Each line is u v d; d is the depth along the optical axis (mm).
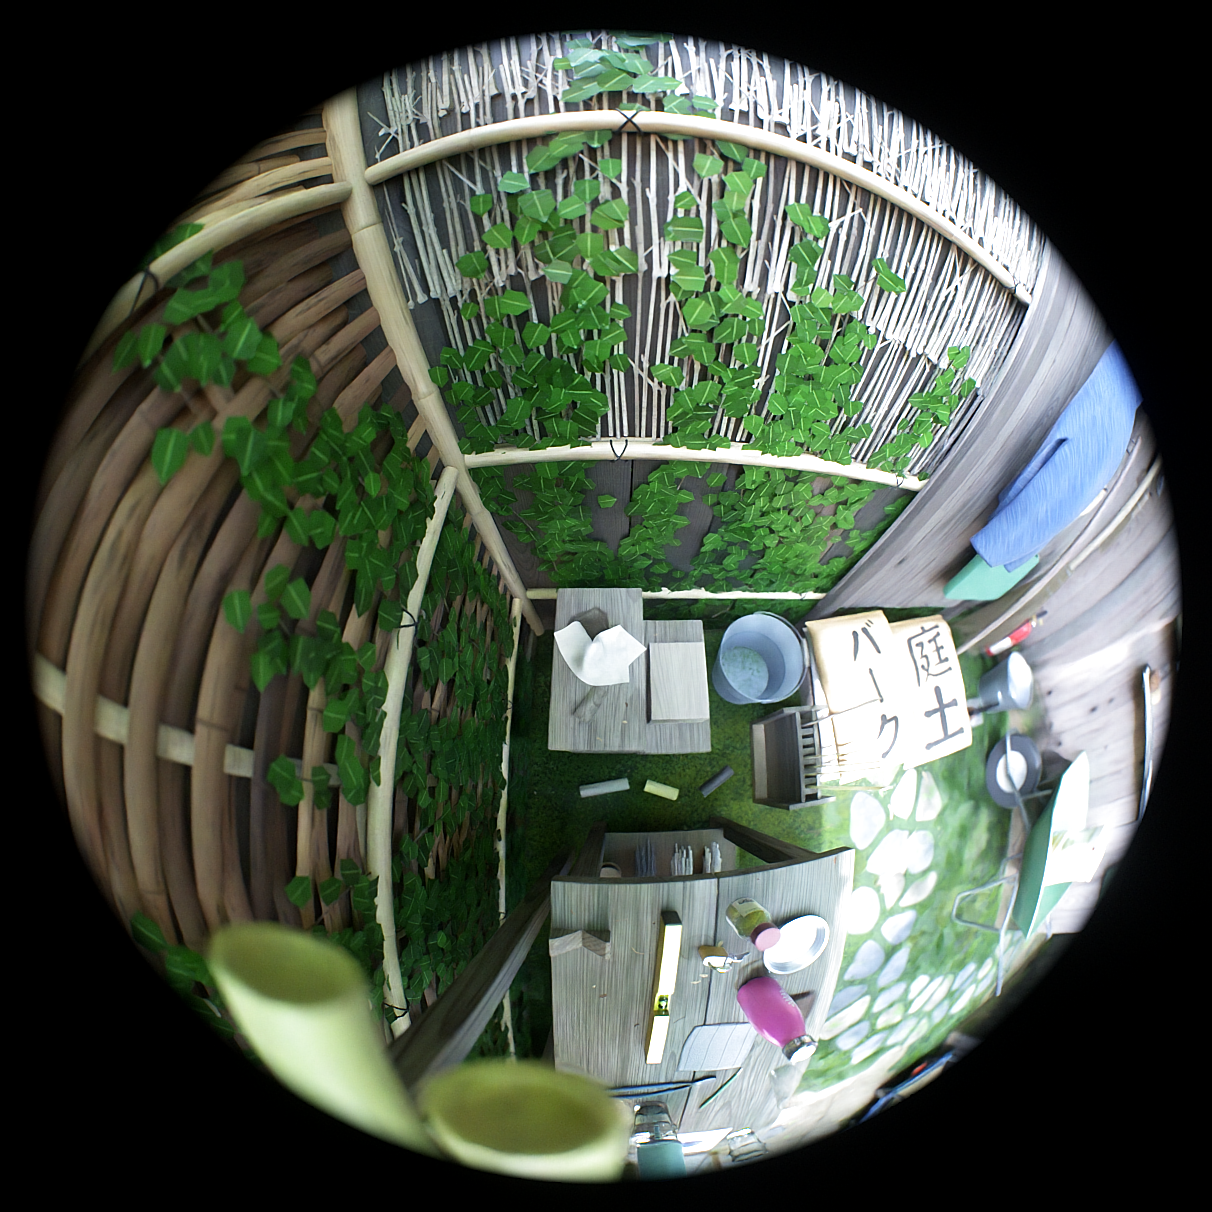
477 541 777
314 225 131
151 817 61
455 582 629
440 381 445
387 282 270
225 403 146
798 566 903
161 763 96
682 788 1111
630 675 851
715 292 321
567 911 378
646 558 911
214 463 150
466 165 156
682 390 475
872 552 754
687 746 973
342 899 254
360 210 154
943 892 718
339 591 359
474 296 346
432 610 536
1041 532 326
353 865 271
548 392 482
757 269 287
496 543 833
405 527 450
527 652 1280
